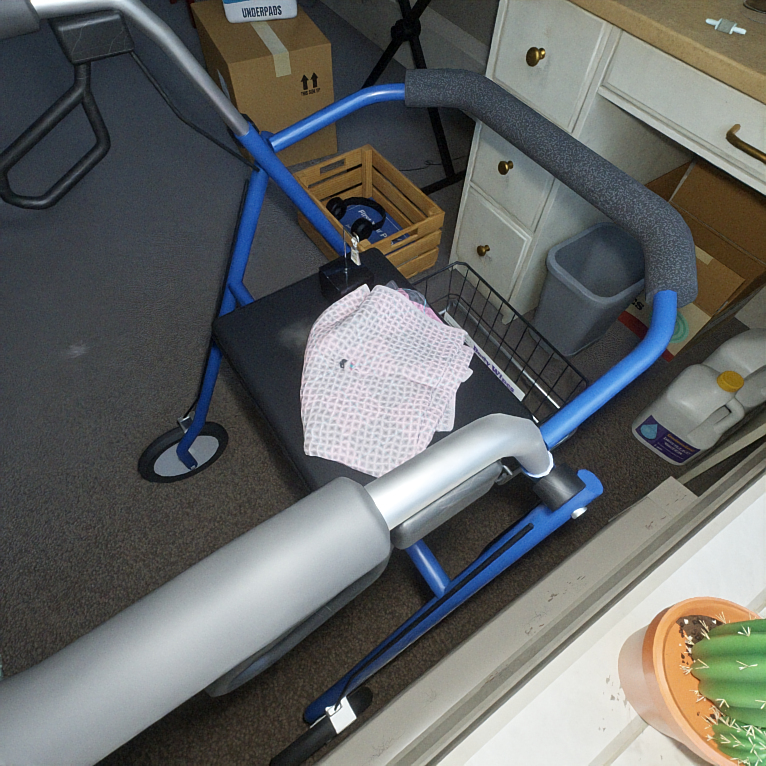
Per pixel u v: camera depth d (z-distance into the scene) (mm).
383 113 1905
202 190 1644
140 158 1725
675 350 1278
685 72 704
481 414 561
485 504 1100
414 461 183
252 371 585
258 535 159
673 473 1149
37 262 1456
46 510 1075
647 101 765
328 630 962
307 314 632
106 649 140
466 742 323
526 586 1012
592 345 1340
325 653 942
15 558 1022
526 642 787
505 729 322
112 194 1622
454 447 186
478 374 589
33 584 997
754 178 702
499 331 1359
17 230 1524
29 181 1645
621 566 844
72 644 147
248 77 1440
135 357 1288
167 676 139
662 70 727
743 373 1091
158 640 140
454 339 593
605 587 808
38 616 967
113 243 1505
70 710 133
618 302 1065
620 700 332
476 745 319
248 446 1162
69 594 988
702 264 1101
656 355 382
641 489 1127
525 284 1246
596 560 864
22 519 1064
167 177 1675
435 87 545
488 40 1687
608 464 1158
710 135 714
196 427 938
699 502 903
